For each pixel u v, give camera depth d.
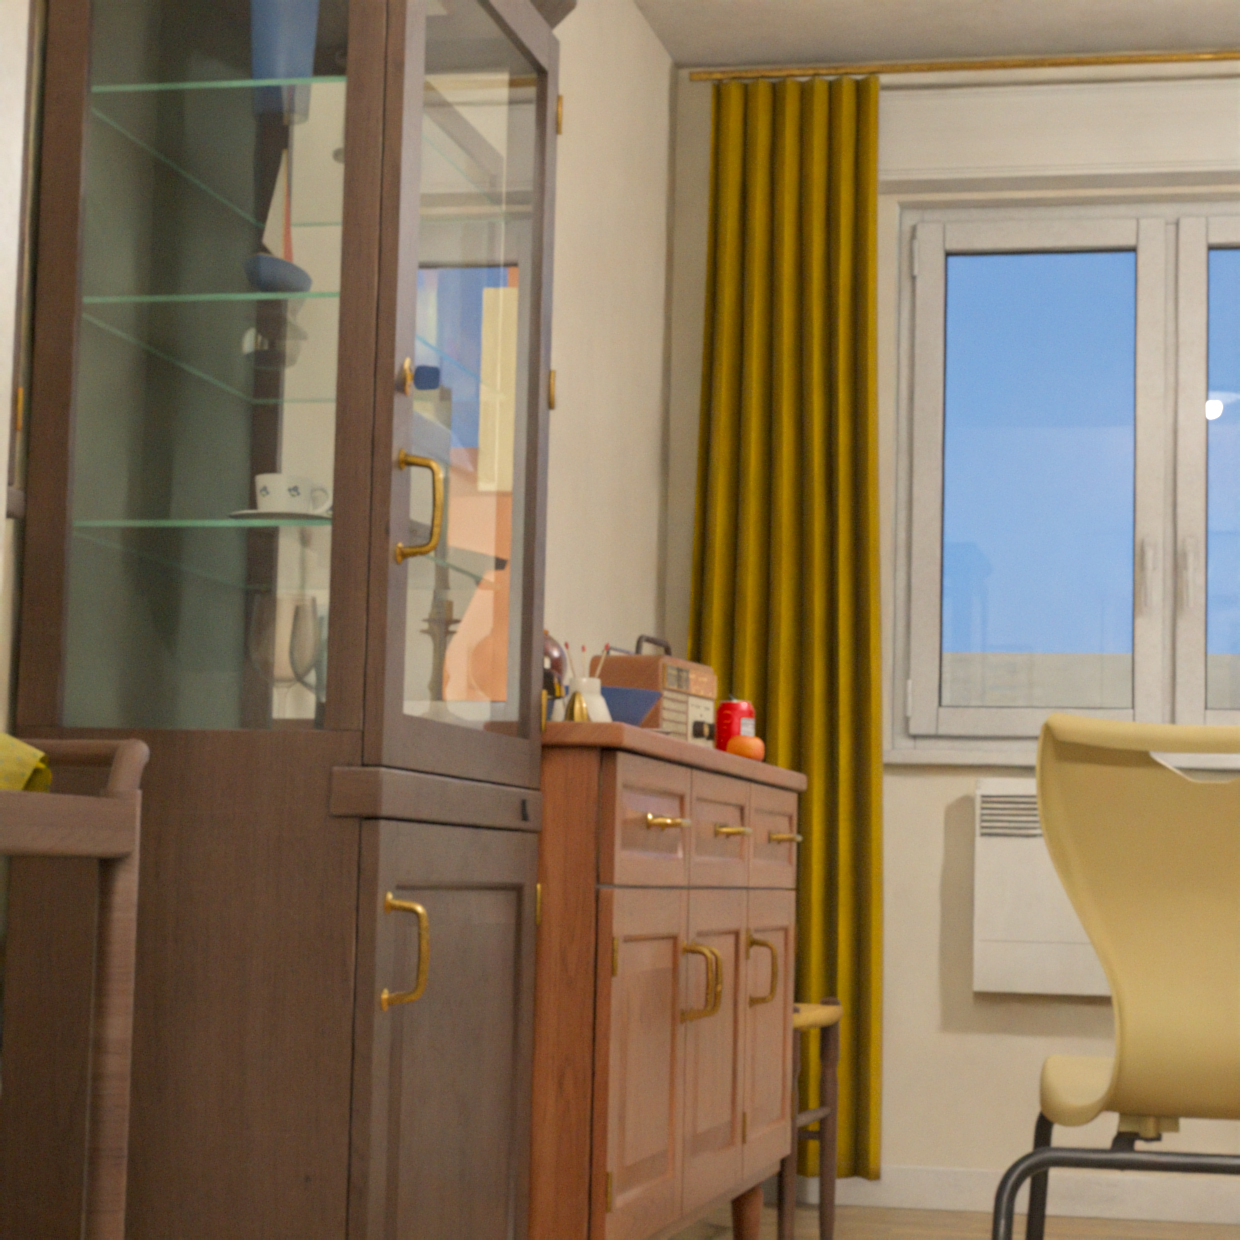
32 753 1.958
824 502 6.023
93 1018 2.028
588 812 3.512
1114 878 2.949
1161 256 6.150
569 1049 3.488
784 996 4.902
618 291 5.763
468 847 3.109
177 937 2.817
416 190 2.899
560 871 3.513
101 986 2.026
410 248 2.879
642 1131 3.700
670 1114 3.908
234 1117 2.787
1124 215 6.198
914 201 6.235
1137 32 6.019
